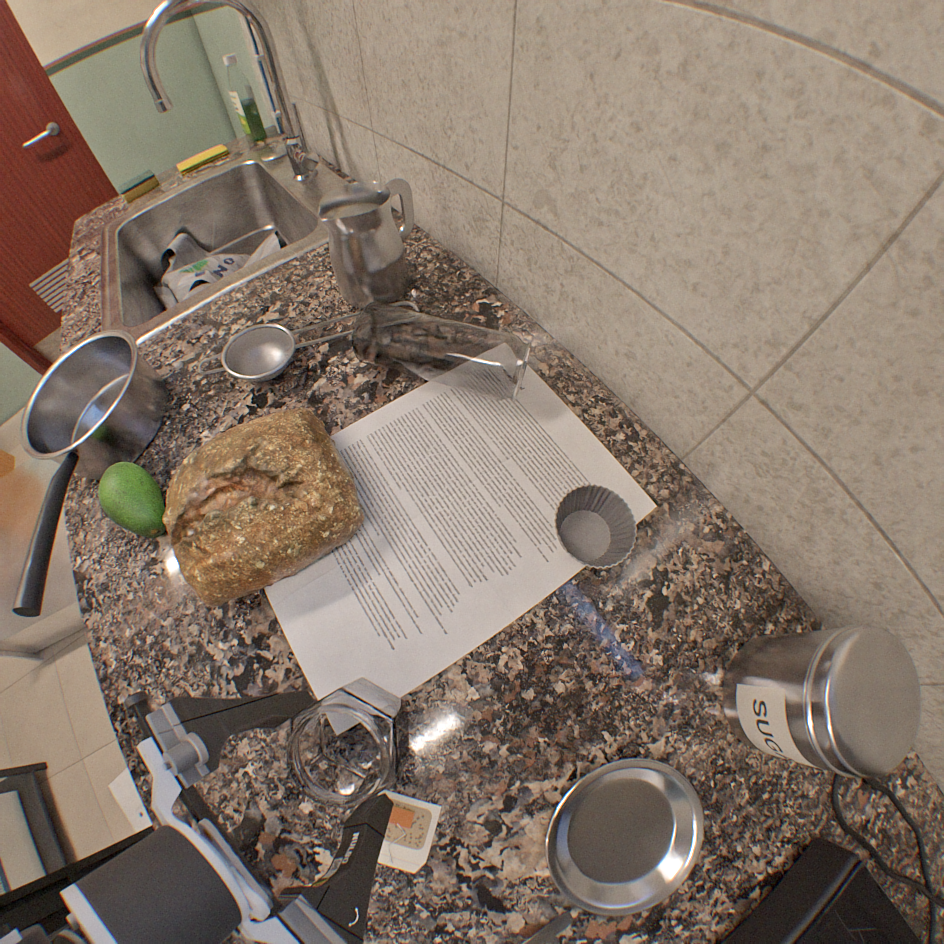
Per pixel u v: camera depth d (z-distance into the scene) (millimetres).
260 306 465
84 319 485
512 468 352
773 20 104
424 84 330
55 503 255
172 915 75
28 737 832
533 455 358
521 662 278
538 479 347
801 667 188
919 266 116
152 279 720
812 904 133
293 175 629
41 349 1464
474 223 420
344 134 544
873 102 94
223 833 124
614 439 365
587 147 243
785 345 205
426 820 220
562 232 320
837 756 142
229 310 465
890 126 95
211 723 156
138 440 353
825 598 259
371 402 389
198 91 1121
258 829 214
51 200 1081
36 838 626
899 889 143
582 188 272
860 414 179
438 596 302
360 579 308
